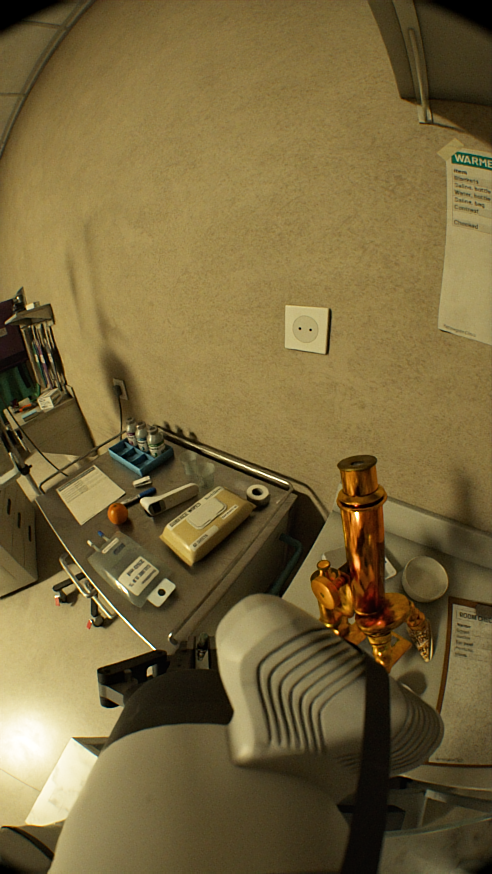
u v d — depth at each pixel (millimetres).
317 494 626
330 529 552
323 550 508
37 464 2289
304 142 238
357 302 361
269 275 418
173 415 814
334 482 577
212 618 441
